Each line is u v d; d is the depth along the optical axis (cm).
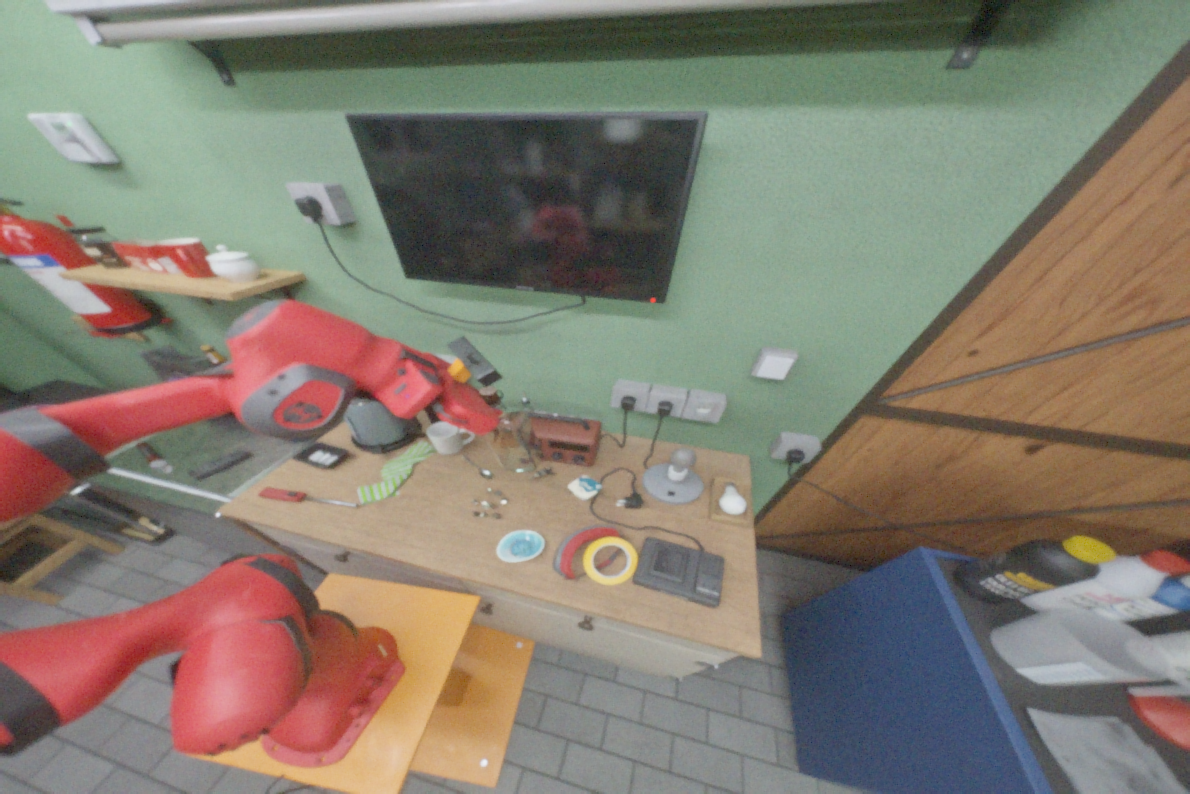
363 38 55.8
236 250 95.3
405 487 94.0
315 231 84.7
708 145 55.2
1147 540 107.3
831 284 65.6
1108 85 42.1
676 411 93.2
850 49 44.8
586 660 130.3
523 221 64.4
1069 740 54.4
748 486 95.8
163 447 111.5
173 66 65.5
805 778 106.4
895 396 90.5
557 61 52.3
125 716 116.0
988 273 66.1
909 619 77.7
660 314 78.7
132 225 97.9
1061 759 52.4
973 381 84.1
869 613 89.7
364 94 61.4
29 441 30.1
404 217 69.5
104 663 34.4
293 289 101.0
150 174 84.1
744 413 94.2
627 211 59.0
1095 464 92.5
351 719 59.7
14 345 160.9
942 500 116.0
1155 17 38.2
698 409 92.6
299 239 87.6
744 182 57.5
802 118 50.5
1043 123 45.5
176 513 102.5
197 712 35.7
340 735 58.2
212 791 102.8
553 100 55.7
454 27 52.3
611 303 79.6
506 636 135.4
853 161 52.5
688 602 70.9
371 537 81.8
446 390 48.4
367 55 57.2
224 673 38.0
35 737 31.2
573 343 90.8
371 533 82.7
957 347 79.2
